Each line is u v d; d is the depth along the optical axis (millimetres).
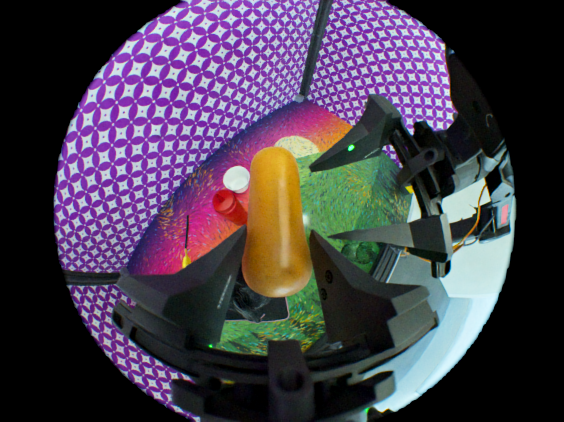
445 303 1048
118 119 96
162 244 364
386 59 207
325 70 427
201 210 416
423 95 217
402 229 62
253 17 103
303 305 364
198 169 457
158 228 377
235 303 309
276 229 90
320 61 393
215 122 381
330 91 521
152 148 241
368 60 263
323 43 292
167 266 345
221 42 146
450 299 1067
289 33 215
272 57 297
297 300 368
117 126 104
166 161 314
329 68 406
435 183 53
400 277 1198
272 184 99
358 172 525
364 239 76
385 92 343
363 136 82
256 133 529
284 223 92
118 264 248
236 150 495
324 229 440
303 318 350
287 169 104
